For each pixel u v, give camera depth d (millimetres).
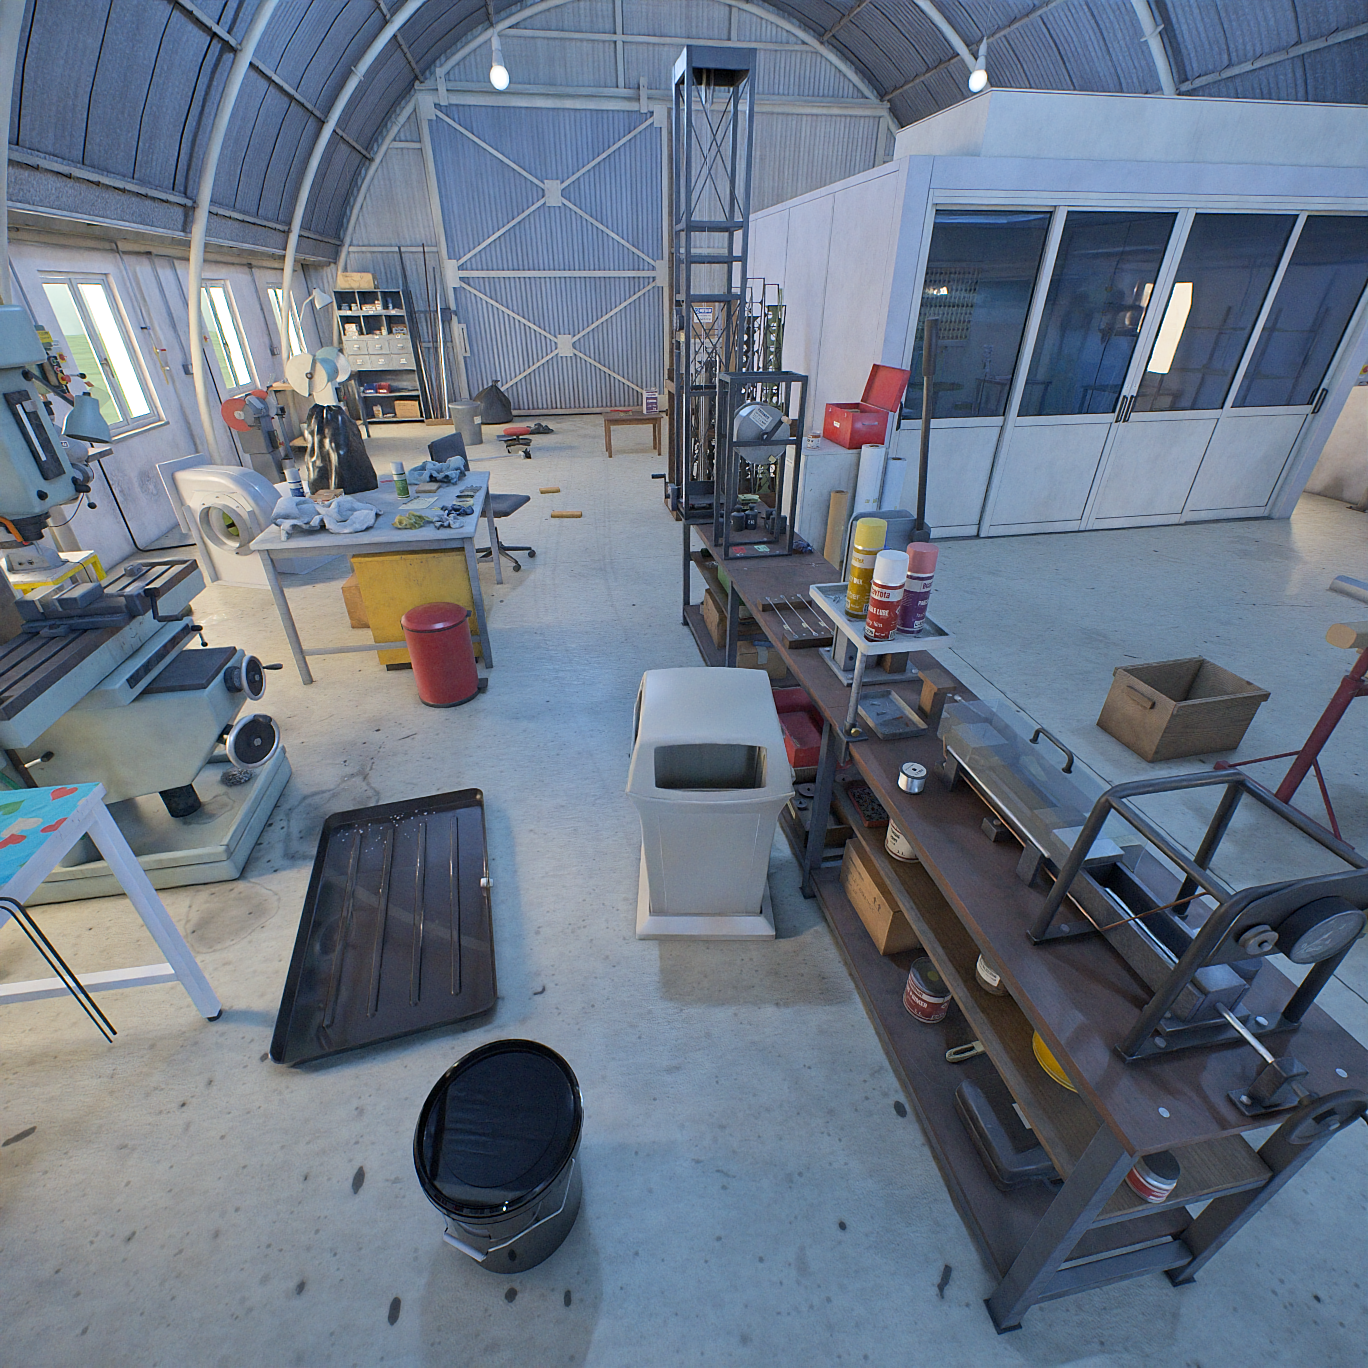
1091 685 3358
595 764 2812
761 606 2367
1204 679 2981
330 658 3648
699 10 8924
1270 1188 1122
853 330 4876
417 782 2713
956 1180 1381
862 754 1637
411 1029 1749
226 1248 1387
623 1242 1392
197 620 4086
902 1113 1609
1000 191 4131
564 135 9216
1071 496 5345
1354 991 1883
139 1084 1677
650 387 11066
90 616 1963
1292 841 2398
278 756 2644
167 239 5375
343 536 3084
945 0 7416
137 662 2032
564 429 9862
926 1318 1287
